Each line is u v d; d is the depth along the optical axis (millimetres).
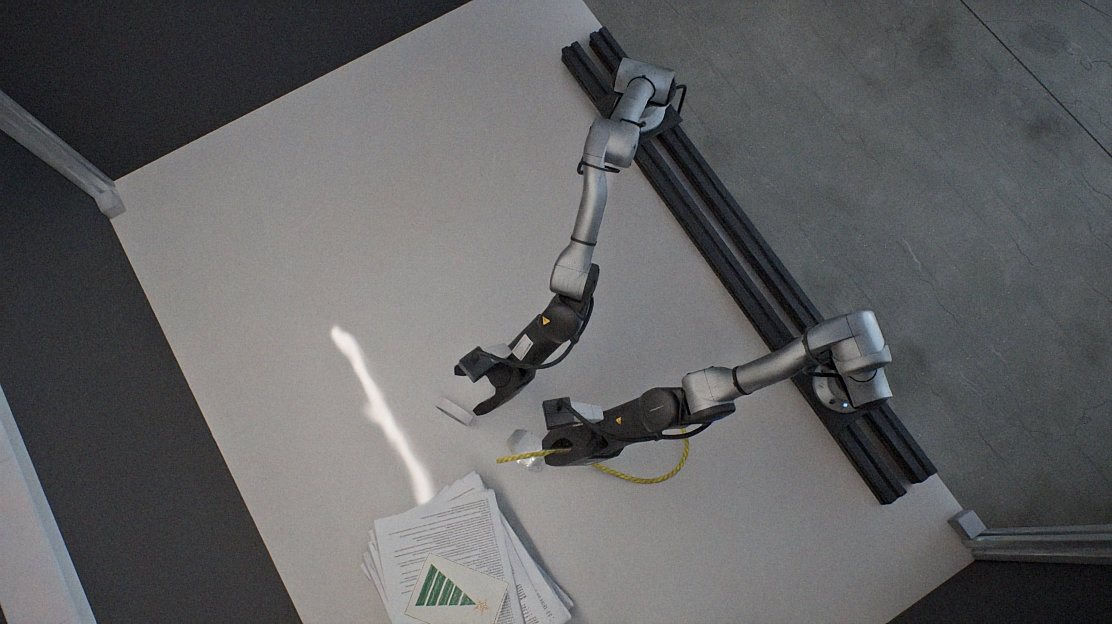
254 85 1555
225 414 1427
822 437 1410
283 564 1348
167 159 1584
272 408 1430
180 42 1366
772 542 1356
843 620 1318
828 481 1387
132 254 1522
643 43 2515
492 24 1679
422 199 1555
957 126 2419
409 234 1533
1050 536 1119
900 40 2514
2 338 917
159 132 1523
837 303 2248
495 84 1634
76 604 423
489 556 1260
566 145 1590
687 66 2488
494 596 1230
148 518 1010
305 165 1579
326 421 1422
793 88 2462
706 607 1325
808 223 2323
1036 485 2092
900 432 1372
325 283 1503
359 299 1493
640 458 1400
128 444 1074
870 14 2544
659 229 1534
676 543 1356
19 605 420
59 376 996
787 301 1447
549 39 1667
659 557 1349
